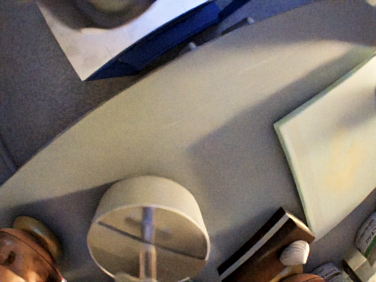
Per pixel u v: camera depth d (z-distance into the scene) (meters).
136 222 0.164
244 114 0.202
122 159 0.198
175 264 0.180
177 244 0.176
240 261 0.236
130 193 0.174
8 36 0.811
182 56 0.180
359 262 0.363
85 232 0.217
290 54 0.190
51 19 0.262
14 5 0.753
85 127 0.185
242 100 0.197
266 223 0.244
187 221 0.169
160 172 0.207
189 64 0.182
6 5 0.734
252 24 0.178
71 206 0.205
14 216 0.199
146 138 0.196
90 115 0.182
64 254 0.224
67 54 0.287
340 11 0.180
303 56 0.192
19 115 0.967
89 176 0.198
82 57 0.293
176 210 0.164
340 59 0.198
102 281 0.245
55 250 0.208
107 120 0.186
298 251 0.194
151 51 0.858
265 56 0.188
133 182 0.192
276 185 0.231
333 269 0.289
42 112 0.990
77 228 0.214
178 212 0.164
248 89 0.195
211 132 0.202
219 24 0.995
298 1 0.991
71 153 0.189
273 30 0.181
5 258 0.116
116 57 0.314
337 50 0.194
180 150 0.203
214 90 0.191
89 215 0.211
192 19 0.838
